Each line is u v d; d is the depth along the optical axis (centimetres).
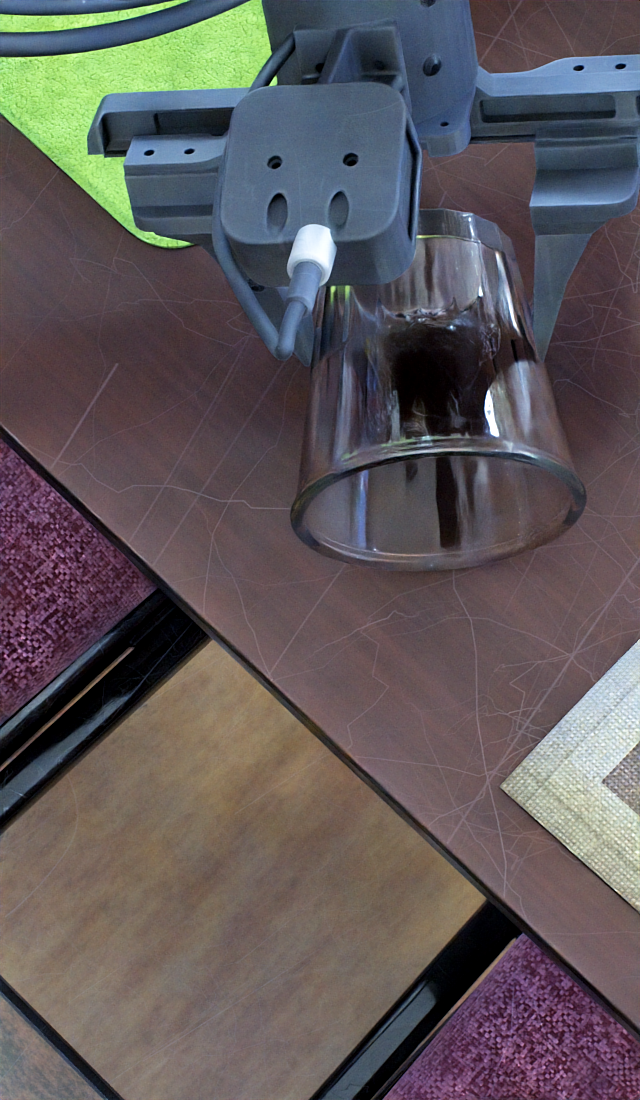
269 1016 162.5
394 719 89.8
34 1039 163.3
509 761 89.1
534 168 93.6
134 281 93.9
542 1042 114.7
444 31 78.2
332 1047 161.8
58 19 96.0
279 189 73.4
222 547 91.5
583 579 90.3
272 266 74.1
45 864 165.6
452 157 93.9
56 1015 163.5
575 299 92.4
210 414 92.6
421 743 89.5
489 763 89.2
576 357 92.0
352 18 76.8
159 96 83.4
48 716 127.3
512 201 93.4
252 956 163.4
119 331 93.5
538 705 89.5
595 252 92.7
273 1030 162.3
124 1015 163.2
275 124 74.2
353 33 77.0
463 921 162.8
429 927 162.9
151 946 164.0
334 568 91.1
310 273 71.4
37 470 94.3
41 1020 163.8
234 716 166.7
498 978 117.2
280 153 73.8
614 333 92.0
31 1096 162.6
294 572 91.1
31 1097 162.6
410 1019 122.4
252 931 163.7
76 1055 163.1
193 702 167.1
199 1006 163.0
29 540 121.2
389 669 90.1
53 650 122.3
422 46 77.9
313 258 71.7
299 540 91.4
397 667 90.1
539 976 115.9
